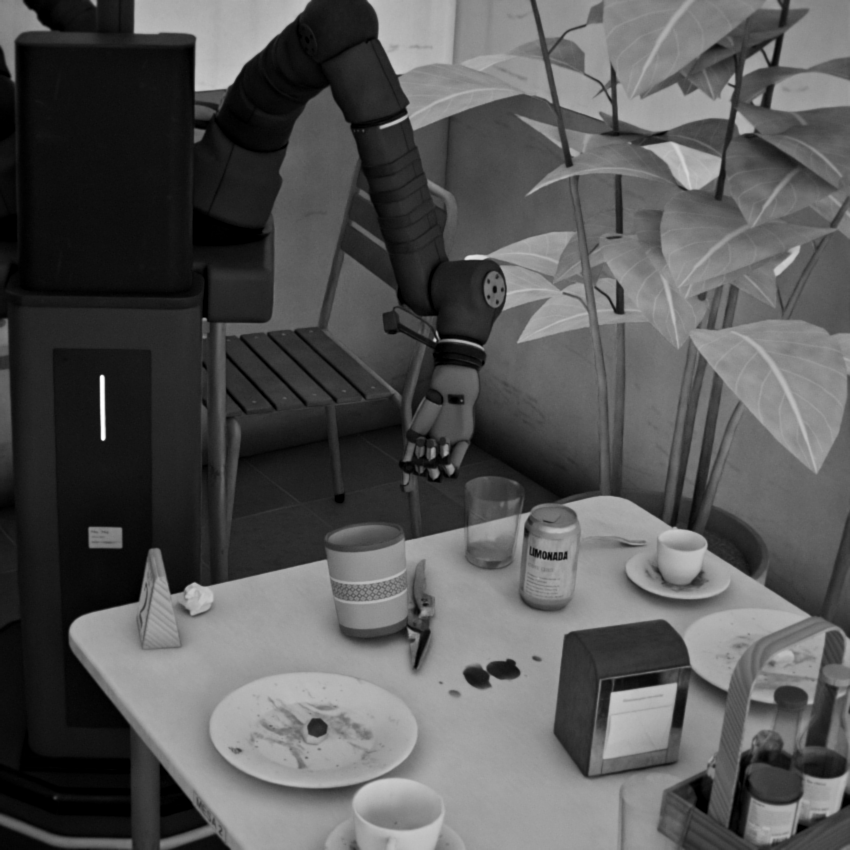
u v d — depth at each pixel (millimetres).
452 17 4015
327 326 4132
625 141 2709
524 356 4031
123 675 1794
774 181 2359
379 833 1458
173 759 1657
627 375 3721
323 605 1962
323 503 3915
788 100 3165
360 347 4211
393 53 3958
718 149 2742
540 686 1821
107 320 2193
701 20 2175
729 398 3456
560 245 2975
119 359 2213
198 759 1658
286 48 2110
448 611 1964
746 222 2466
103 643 1853
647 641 1654
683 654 1652
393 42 3947
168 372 2227
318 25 2023
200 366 2260
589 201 3725
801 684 1827
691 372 2686
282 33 2134
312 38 2034
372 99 2035
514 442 4126
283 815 1580
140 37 2119
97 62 2076
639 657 1638
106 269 2182
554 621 1955
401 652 1873
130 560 2327
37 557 2318
